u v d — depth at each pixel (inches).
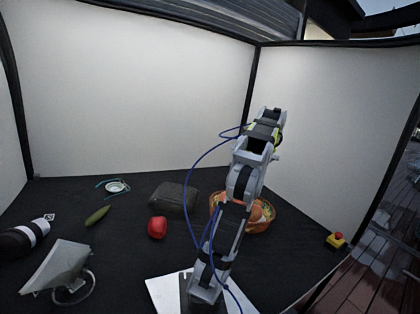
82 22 29.02
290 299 20.40
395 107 24.92
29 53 26.67
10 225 22.03
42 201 27.87
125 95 38.60
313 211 38.71
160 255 24.81
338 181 34.08
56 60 29.09
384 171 26.68
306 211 40.21
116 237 25.88
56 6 26.34
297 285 22.55
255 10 50.49
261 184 17.50
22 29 25.40
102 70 34.35
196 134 50.80
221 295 17.34
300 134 41.45
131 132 42.07
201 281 16.29
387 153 26.27
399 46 23.68
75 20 28.33
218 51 45.42
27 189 29.52
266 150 16.75
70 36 28.88
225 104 51.97
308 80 38.78
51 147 33.68
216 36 43.67
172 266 23.45
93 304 15.96
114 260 21.99
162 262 23.74
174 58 40.93
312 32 93.73
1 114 24.23
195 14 43.35
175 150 49.35
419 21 74.95
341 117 33.23
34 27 25.93
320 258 27.73
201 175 50.78
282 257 27.67
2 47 24.57
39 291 13.55
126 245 24.99
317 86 37.10
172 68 41.58
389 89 25.44
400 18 78.45
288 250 29.27
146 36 36.16
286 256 27.93
